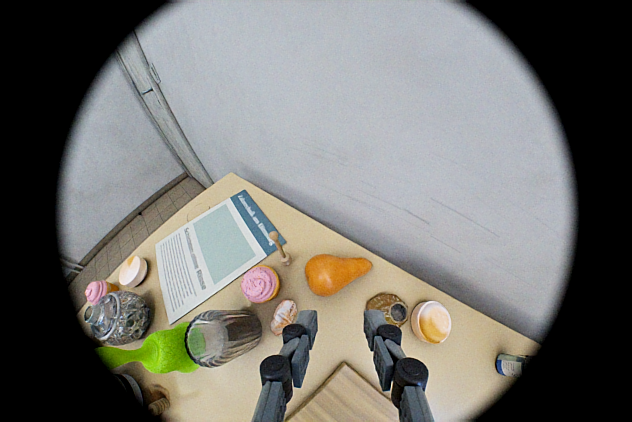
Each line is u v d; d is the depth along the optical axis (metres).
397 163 0.169
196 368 0.141
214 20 0.128
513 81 0.052
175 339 0.133
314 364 0.164
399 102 0.120
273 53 0.143
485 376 0.118
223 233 0.290
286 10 0.096
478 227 0.146
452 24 0.052
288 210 0.335
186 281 0.223
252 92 0.210
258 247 0.274
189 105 0.371
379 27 0.080
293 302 0.213
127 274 0.191
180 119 0.514
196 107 0.353
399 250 0.282
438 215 0.178
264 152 0.321
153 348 0.104
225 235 0.288
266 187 0.449
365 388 0.133
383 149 0.167
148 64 0.326
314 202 0.347
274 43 0.132
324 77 0.141
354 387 0.135
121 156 0.882
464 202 0.142
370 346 0.066
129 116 0.796
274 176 0.372
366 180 0.217
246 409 0.118
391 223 0.246
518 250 0.120
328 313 0.210
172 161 1.371
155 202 1.342
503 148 0.085
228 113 0.289
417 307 0.201
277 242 0.190
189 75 0.258
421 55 0.081
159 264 0.236
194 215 0.323
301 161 0.272
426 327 0.166
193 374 0.136
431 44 0.071
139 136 0.954
